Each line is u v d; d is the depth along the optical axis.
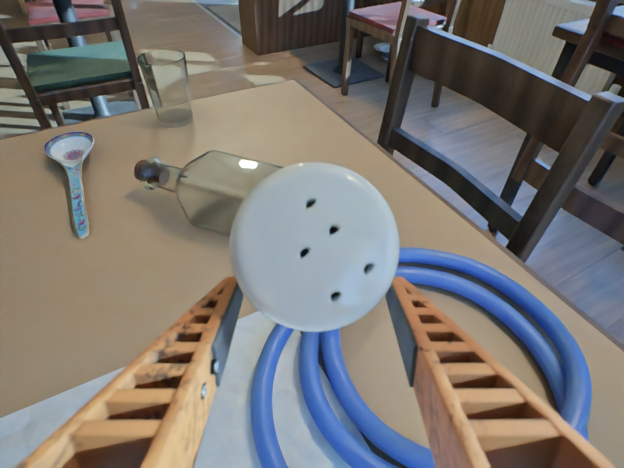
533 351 0.344
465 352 0.091
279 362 0.343
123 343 0.353
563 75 1.027
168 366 0.086
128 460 0.071
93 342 0.353
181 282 0.405
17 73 1.293
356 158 0.576
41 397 0.317
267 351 0.332
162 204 0.493
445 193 1.735
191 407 0.079
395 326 0.115
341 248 0.098
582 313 0.387
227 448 0.292
